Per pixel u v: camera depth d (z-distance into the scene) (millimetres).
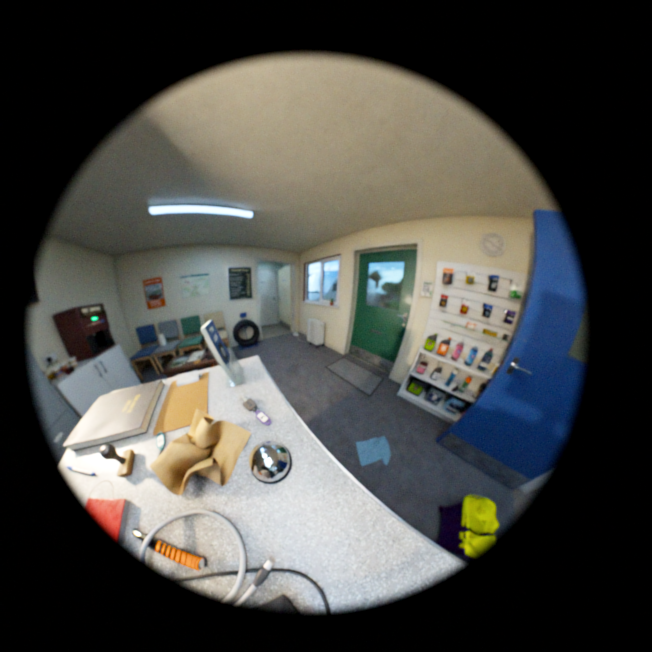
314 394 1380
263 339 3003
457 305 711
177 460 63
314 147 273
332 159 359
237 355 2168
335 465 142
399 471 441
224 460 122
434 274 852
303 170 475
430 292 930
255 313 2657
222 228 1184
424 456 469
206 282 1774
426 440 591
